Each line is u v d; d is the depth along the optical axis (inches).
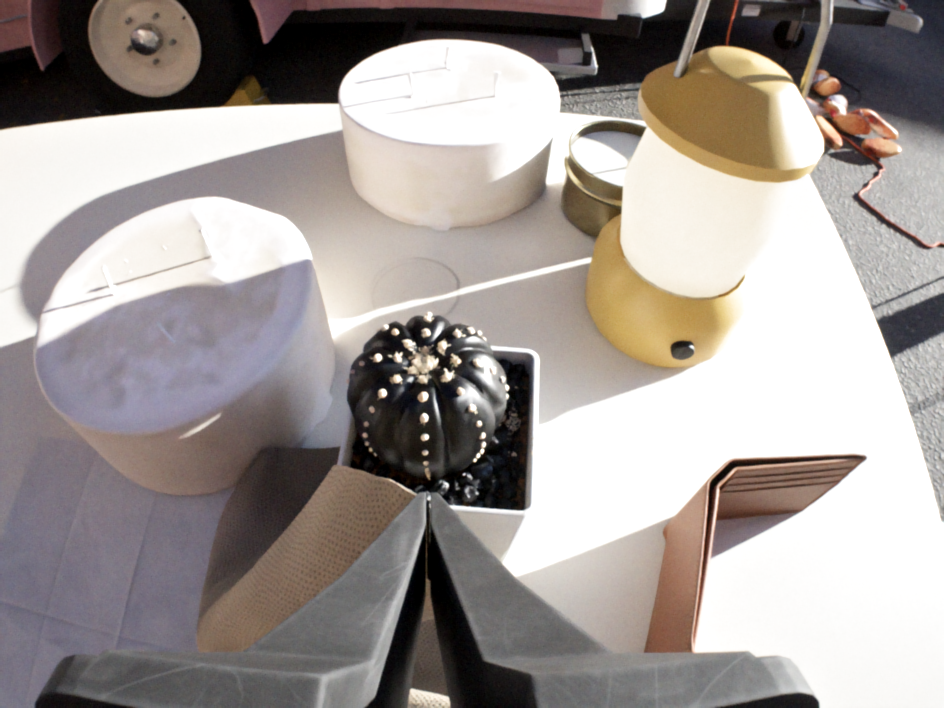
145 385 9.12
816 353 13.30
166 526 10.39
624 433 11.95
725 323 11.67
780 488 9.63
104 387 9.05
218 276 10.59
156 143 17.75
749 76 8.34
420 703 7.25
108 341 9.64
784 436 11.95
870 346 13.50
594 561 10.38
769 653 9.27
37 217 15.66
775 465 8.92
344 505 5.69
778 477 9.26
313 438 11.69
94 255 10.85
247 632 6.60
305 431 11.43
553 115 14.33
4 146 18.29
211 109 18.90
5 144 18.37
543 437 11.86
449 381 7.05
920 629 9.28
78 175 16.86
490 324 13.50
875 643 9.22
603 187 13.81
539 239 15.16
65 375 9.12
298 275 10.57
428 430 6.92
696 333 11.70
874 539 10.50
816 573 10.14
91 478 10.84
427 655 9.23
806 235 15.85
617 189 13.66
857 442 11.86
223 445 9.65
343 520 5.62
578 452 11.68
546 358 12.99
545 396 12.43
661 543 10.58
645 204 10.39
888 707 8.44
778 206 9.72
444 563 3.61
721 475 9.48
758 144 8.34
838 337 13.63
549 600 9.95
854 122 71.68
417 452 7.09
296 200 15.90
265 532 10.00
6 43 62.81
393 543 3.81
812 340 13.54
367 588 3.22
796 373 12.94
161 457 9.27
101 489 10.71
